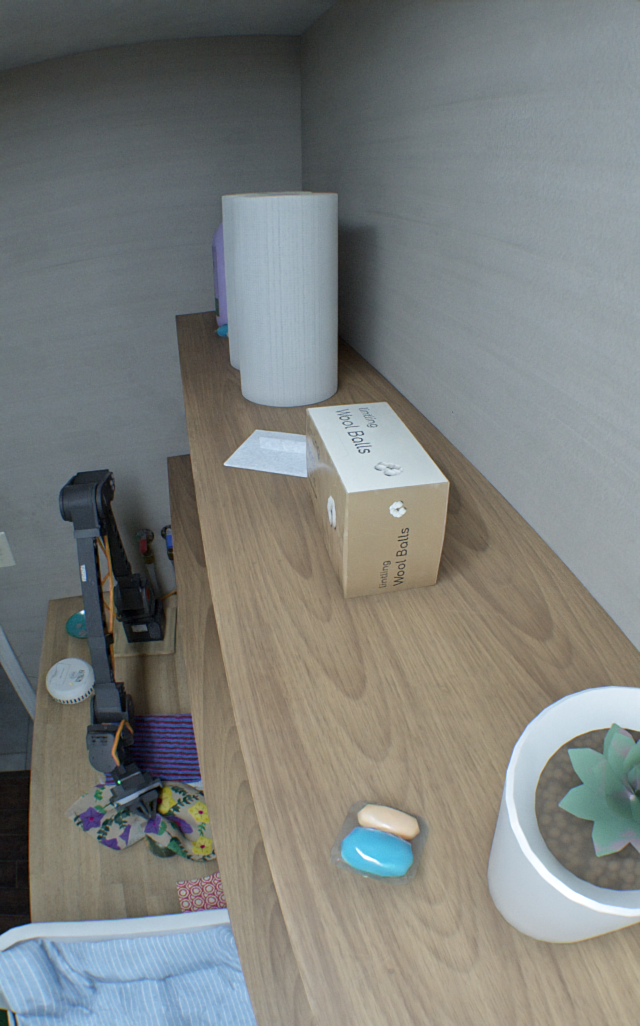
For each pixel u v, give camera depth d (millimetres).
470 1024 180
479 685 368
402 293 728
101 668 991
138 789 940
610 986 183
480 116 439
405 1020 186
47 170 944
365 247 827
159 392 1315
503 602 436
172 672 1342
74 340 1184
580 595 439
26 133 876
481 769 312
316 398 757
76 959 574
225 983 632
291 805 296
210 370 882
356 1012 191
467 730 337
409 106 568
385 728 341
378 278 801
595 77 281
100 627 991
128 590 1281
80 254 1078
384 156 679
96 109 896
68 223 1029
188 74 905
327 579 462
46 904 806
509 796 199
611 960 196
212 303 1231
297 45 916
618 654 382
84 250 1076
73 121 896
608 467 402
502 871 211
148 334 1230
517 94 374
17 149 890
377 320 840
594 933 181
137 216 1069
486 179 468
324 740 334
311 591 450
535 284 443
